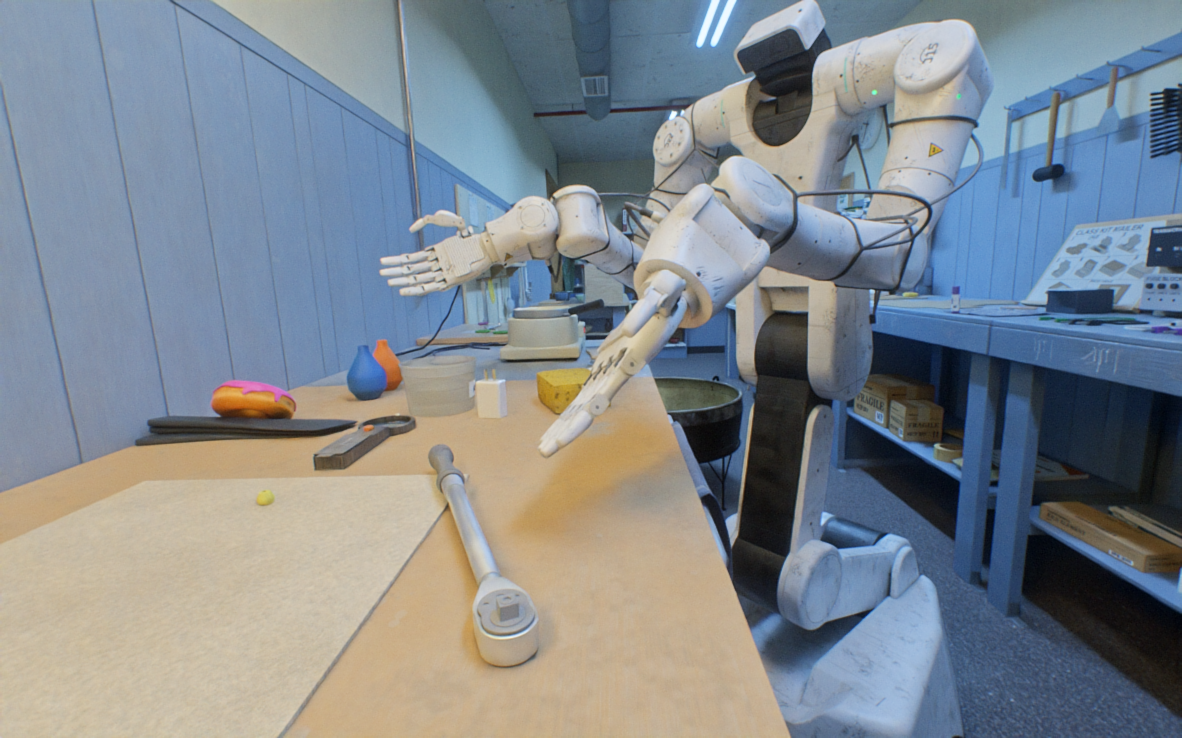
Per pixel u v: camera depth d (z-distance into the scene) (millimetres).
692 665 268
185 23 804
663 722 235
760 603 1006
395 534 413
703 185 493
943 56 681
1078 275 1862
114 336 675
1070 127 2024
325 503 477
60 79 618
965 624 1606
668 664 269
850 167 3891
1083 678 1383
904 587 1151
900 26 3173
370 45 1431
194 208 810
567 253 903
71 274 624
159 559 388
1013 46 2296
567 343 1281
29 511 493
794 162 885
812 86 883
